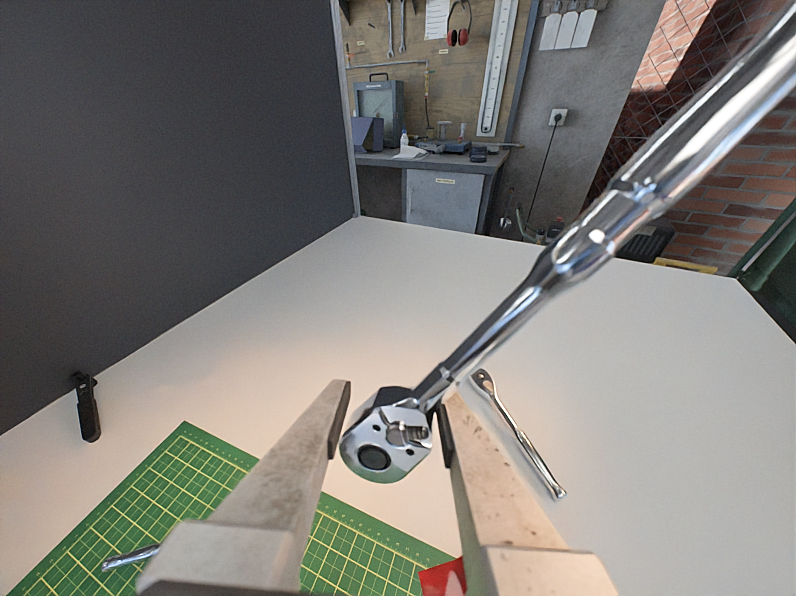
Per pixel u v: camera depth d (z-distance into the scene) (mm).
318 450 78
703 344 544
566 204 1845
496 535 59
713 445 389
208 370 529
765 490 342
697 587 276
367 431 101
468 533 65
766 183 1372
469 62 1621
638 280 735
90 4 398
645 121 2224
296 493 65
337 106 922
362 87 1815
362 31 1776
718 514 324
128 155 485
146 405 470
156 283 579
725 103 51
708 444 390
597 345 551
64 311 463
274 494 65
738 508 328
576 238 66
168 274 596
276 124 735
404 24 1656
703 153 54
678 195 58
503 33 1471
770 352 521
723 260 1629
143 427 438
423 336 587
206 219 637
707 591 274
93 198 459
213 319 654
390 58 1794
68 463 395
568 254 67
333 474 376
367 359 540
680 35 1971
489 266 817
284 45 693
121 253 513
